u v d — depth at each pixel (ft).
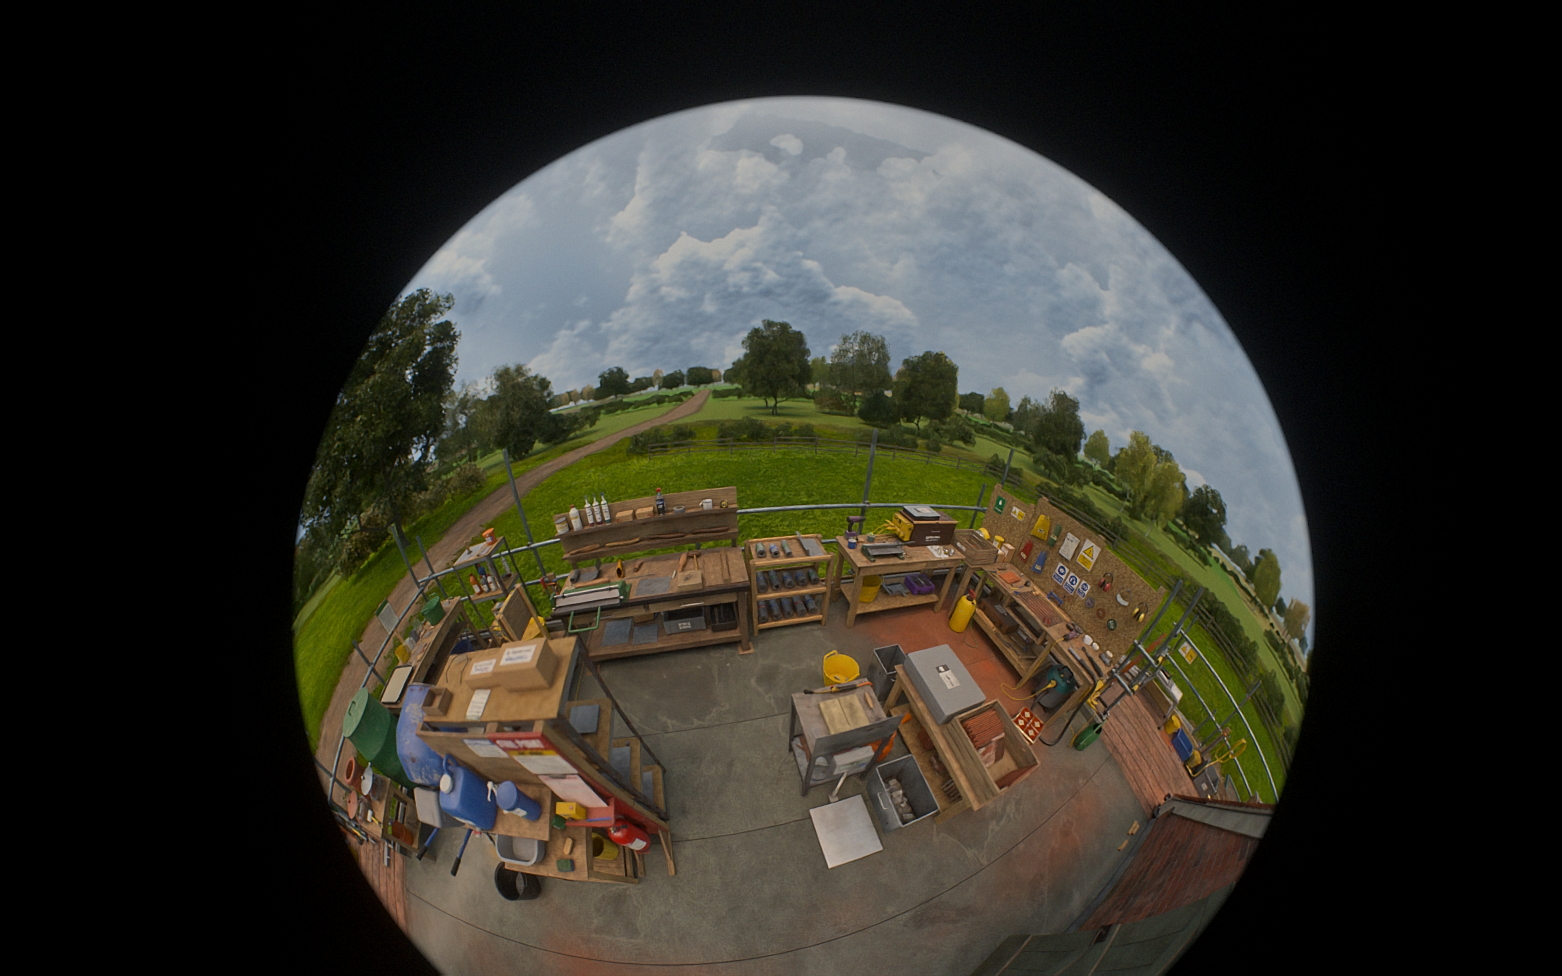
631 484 47.012
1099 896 3.263
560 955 2.472
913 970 3.365
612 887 4.354
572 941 2.921
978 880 4.904
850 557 9.911
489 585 7.068
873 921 4.438
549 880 3.912
